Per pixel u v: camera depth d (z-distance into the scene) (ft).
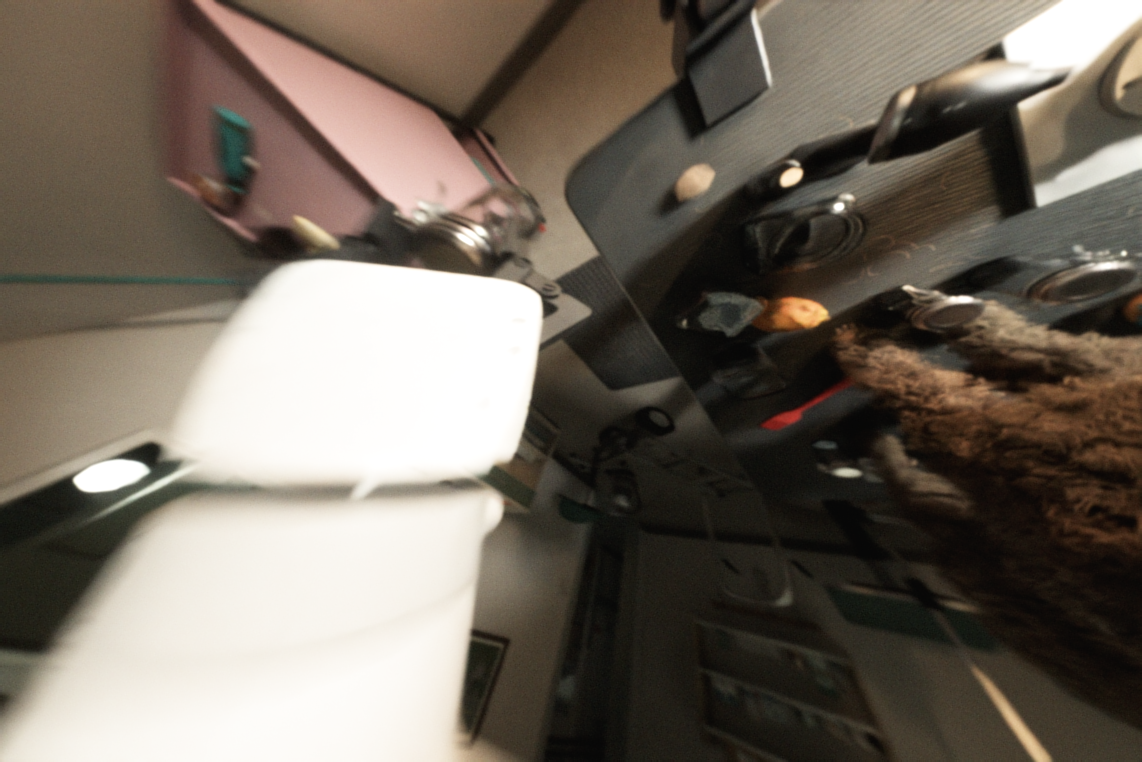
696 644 7.031
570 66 2.570
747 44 0.815
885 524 6.554
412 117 2.036
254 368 0.245
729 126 0.961
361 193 1.565
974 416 0.781
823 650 6.385
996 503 0.702
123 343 3.091
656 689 7.083
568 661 14.150
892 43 0.765
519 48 2.382
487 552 5.426
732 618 7.566
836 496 2.343
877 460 1.675
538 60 2.597
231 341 0.262
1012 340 0.976
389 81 1.949
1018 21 0.697
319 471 0.174
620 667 7.160
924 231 1.021
